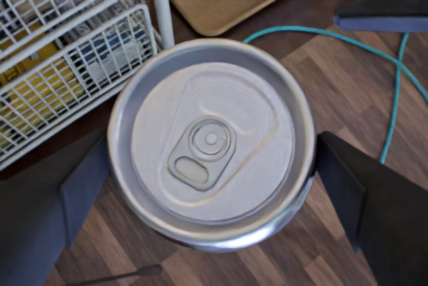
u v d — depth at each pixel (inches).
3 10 11.00
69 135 17.89
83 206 4.35
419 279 2.72
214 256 16.52
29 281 3.08
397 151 17.97
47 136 16.90
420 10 4.81
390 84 18.93
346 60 19.23
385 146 17.85
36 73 15.15
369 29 5.42
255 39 19.47
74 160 4.39
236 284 16.21
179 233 4.66
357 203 3.91
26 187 3.64
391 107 18.58
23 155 17.58
